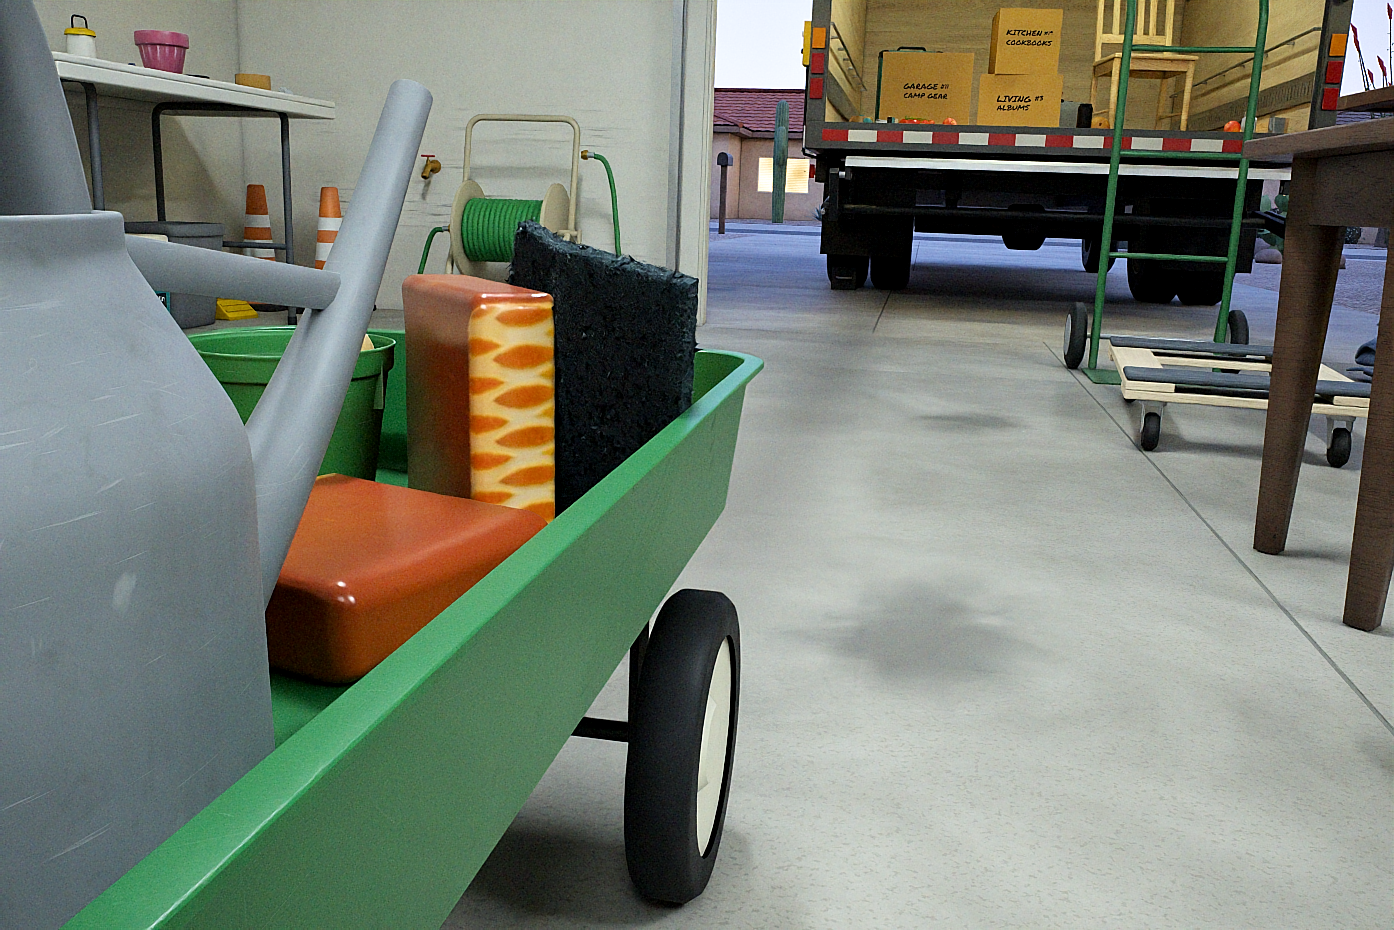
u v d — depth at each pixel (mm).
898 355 3634
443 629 286
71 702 246
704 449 667
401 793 284
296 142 4430
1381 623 1328
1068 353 3417
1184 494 1923
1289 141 1405
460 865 345
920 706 1061
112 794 259
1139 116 8136
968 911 751
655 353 625
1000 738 1002
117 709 258
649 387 638
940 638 1228
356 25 4290
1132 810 887
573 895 753
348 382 474
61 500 242
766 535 1594
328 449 683
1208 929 740
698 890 719
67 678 245
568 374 666
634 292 613
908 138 5233
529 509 665
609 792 886
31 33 294
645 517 529
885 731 1007
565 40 4154
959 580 1429
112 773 258
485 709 340
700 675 680
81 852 252
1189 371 2294
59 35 3490
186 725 282
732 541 1560
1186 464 2162
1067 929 735
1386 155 1272
